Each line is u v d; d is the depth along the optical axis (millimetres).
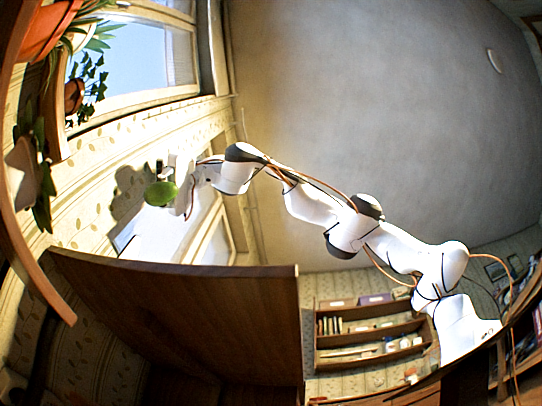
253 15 1408
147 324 272
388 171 1985
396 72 1558
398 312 1841
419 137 1806
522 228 2159
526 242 1871
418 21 1219
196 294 255
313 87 1705
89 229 444
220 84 1450
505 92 1299
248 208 2042
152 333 279
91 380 192
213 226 1599
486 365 135
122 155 593
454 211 2119
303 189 754
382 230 683
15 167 104
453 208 2103
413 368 918
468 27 984
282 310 257
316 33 1471
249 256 2100
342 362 1310
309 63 1610
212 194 1680
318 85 1694
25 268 69
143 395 347
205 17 1190
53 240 310
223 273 240
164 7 735
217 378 440
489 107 1495
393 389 819
